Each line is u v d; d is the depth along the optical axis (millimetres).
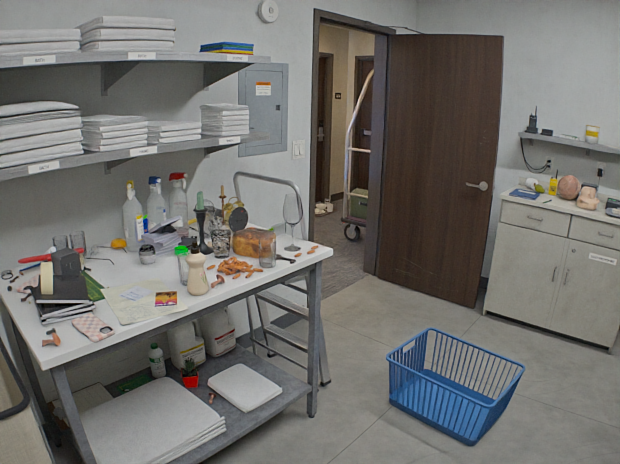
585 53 2605
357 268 3995
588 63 2611
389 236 3598
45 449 1047
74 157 1281
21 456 960
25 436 965
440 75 2985
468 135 2957
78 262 1458
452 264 3265
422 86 3101
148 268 1578
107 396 1814
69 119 1263
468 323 3026
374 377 2436
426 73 3053
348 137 4247
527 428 1931
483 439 1894
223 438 1647
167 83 1903
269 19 2220
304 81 2594
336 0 2638
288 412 2134
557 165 2967
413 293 3508
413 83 3143
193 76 2002
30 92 1419
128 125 1416
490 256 3500
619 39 2410
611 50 2470
